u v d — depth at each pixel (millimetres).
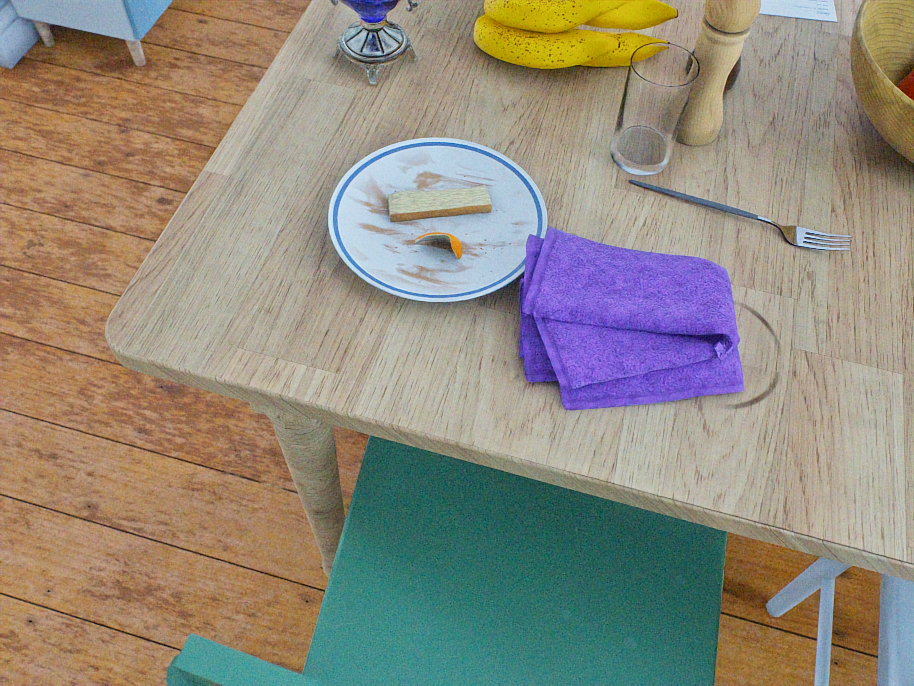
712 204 795
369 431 677
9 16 1967
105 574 1341
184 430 1490
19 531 1377
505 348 705
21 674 1253
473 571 898
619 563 908
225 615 1311
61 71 2020
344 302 727
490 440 656
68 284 1662
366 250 747
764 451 658
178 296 725
